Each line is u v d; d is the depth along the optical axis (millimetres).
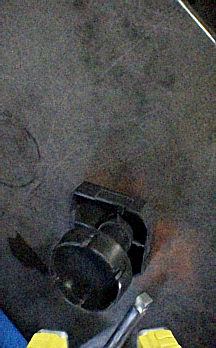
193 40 345
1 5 405
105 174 430
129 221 428
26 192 484
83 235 370
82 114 414
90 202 441
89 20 375
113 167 423
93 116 410
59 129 432
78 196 442
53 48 400
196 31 341
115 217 428
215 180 384
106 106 400
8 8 403
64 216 474
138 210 404
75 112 417
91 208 444
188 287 441
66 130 429
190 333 464
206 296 436
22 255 526
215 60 344
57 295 528
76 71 399
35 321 566
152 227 411
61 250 386
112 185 432
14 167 477
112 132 408
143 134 396
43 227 493
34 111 436
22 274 540
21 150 463
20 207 497
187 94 364
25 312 567
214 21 1197
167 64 361
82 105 411
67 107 418
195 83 358
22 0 394
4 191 498
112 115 401
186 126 375
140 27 359
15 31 410
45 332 277
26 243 515
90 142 423
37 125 442
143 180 414
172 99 371
